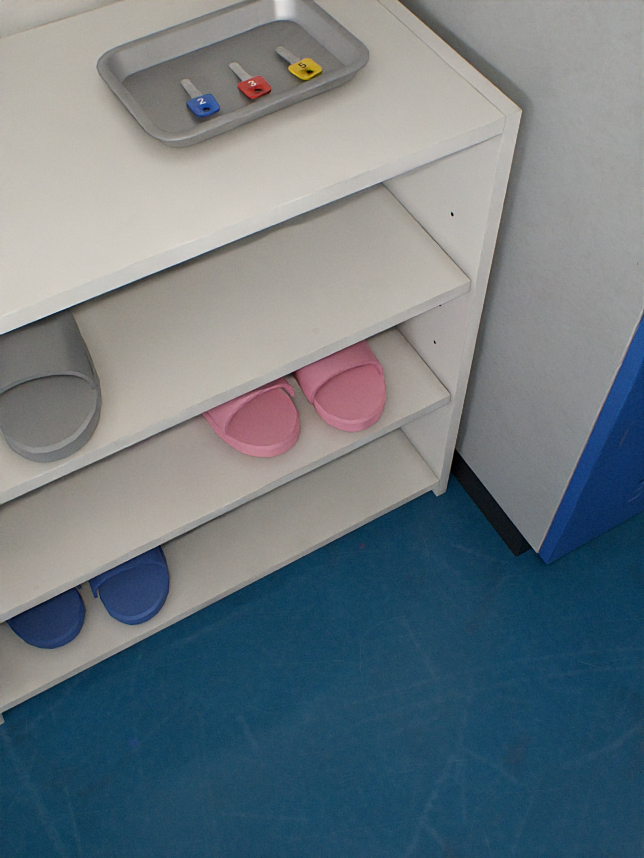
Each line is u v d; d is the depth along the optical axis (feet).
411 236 2.855
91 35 2.455
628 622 3.546
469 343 2.993
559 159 2.275
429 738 3.305
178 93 2.285
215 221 2.011
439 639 3.525
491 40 2.316
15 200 2.068
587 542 3.754
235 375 2.545
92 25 2.484
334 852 3.090
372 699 3.394
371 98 2.260
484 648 3.499
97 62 2.273
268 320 2.663
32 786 3.241
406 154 2.130
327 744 3.301
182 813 3.175
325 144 2.159
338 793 3.201
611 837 3.096
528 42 2.185
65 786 3.238
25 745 3.326
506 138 2.271
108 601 3.415
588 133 2.131
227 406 3.036
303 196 2.053
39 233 2.002
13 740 3.338
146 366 2.572
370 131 2.183
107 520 2.992
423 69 2.326
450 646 3.507
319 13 2.374
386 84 2.292
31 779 3.255
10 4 2.454
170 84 2.309
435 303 2.730
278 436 3.085
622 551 3.726
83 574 2.880
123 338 2.636
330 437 3.164
